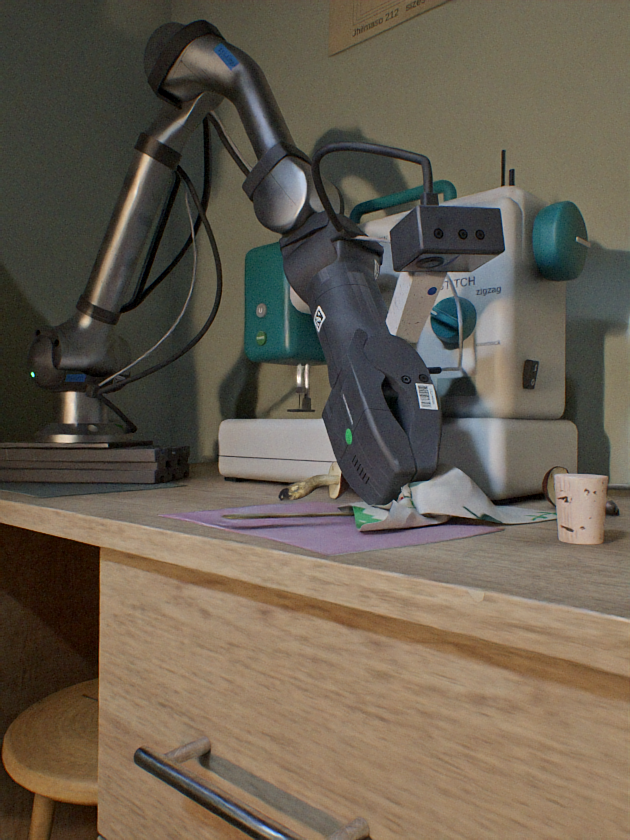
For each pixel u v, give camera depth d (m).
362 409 0.491
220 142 1.291
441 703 0.314
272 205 0.628
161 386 1.383
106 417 0.827
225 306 1.280
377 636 0.339
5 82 1.155
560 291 0.660
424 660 0.320
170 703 0.460
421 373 0.518
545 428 0.629
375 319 0.555
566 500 0.397
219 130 0.747
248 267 0.825
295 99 1.153
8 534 0.934
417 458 0.480
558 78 0.841
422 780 0.321
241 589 0.410
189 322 1.357
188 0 1.360
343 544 0.383
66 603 0.995
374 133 1.037
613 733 0.261
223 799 0.361
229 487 0.734
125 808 0.498
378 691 0.339
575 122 0.826
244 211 1.243
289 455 0.736
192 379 1.350
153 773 0.401
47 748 0.750
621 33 0.790
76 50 1.248
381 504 0.509
